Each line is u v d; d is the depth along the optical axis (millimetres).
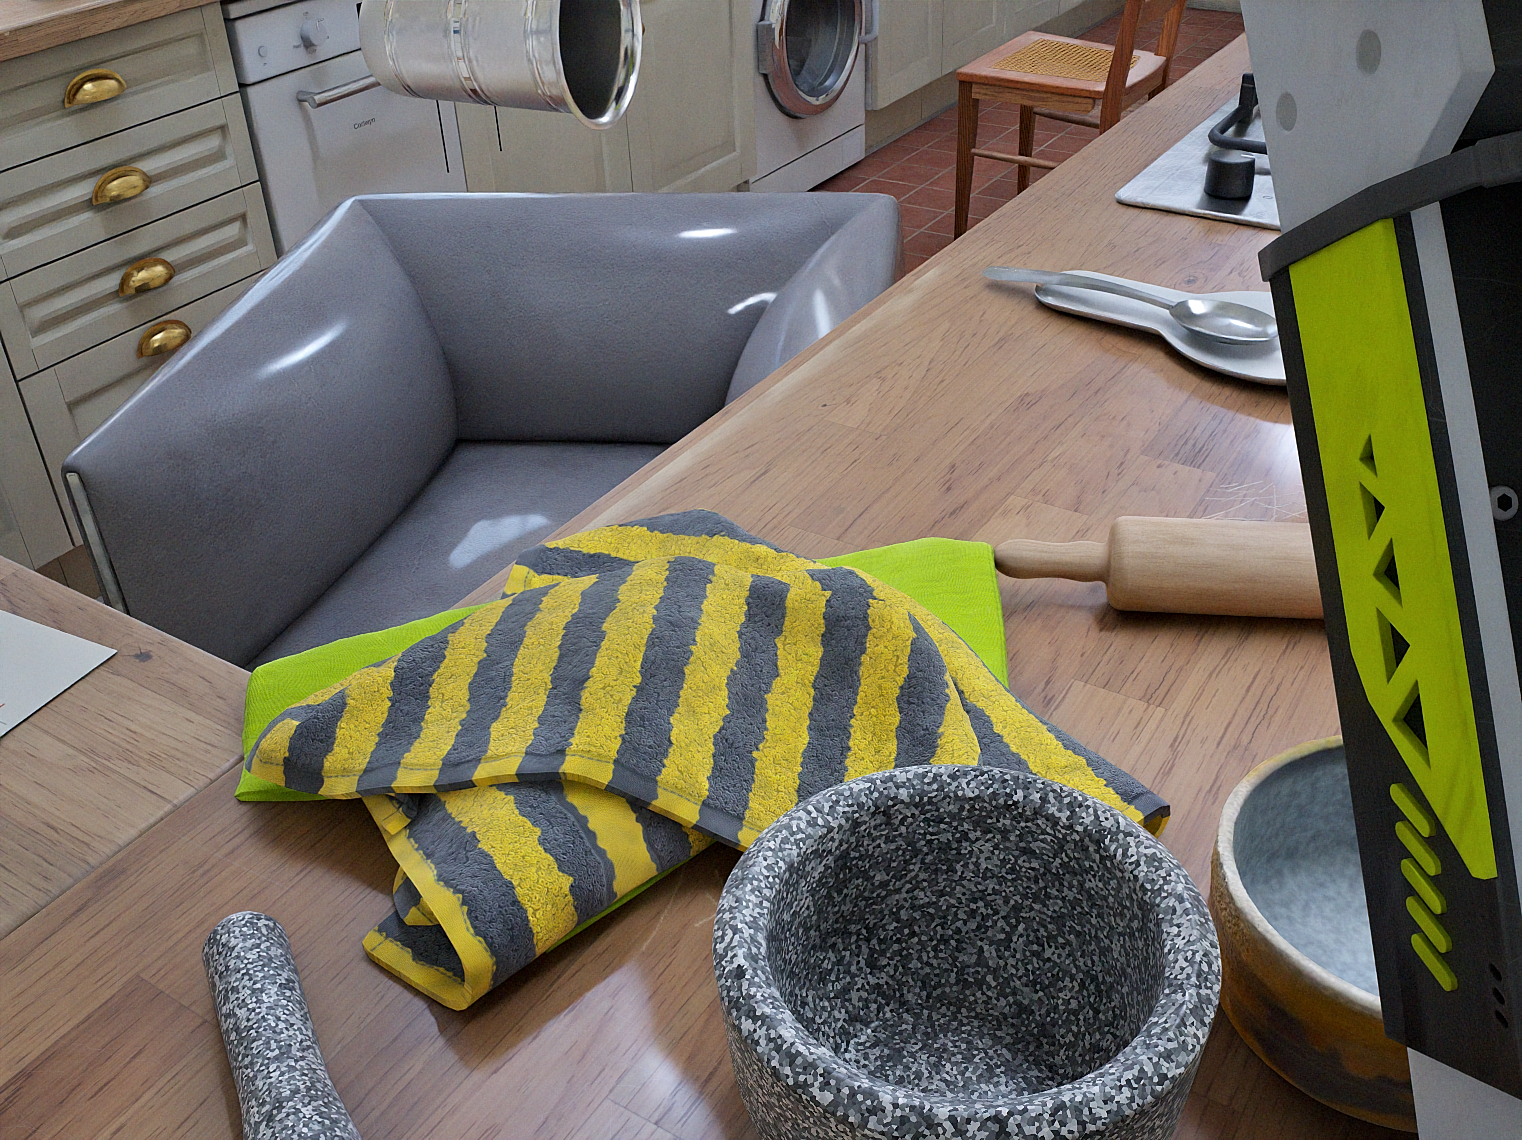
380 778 511
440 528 1509
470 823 484
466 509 1535
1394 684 216
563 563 641
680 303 1619
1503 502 233
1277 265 231
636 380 1635
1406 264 202
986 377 831
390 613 1404
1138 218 1041
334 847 528
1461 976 211
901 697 528
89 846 532
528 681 526
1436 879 214
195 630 1317
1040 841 406
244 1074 412
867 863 414
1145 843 383
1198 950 351
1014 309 911
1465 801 202
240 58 2171
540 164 2837
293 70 2265
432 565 1451
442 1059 446
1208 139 1174
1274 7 229
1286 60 229
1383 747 224
